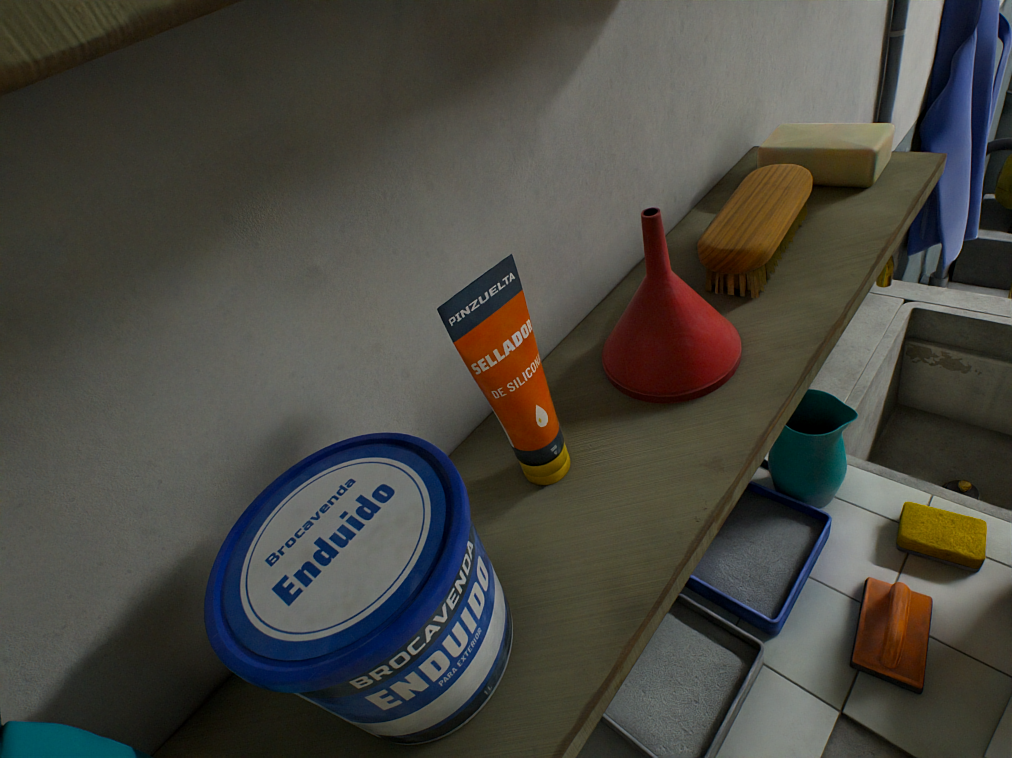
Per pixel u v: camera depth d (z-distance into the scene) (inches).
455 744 11.66
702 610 31.84
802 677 29.73
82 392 10.35
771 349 17.26
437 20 13.38
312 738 12.55
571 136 17.88
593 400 17.76
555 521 14.92
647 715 29.35
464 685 11.04
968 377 46.49
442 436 17.49
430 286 15.48
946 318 45.35
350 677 8.67
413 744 11.82
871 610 30.34
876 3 34.20
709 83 22.94
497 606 11.90
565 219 18.81
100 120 9.45
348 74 12.22
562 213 18.61
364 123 12.79
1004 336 43.31
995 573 30.76
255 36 10.74
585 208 19.41
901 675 27.89
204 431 12.15
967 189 53.63
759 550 34.02
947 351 46.26
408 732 11.14
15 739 7.77
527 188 17.11
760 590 32.33
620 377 17.48
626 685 30.66
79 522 10.92
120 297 10.36
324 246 12.93
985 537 30.98
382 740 12.11
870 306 47.80
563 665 12.21
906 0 35.57
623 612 12.69
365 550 10.06
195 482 12.32
